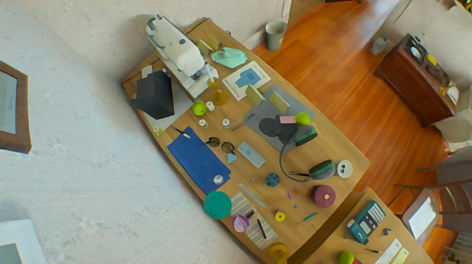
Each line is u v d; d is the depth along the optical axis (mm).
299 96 854
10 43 174
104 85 691
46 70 295
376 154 1483
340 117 1596
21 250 67
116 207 294
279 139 783
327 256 618
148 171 559
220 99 835
